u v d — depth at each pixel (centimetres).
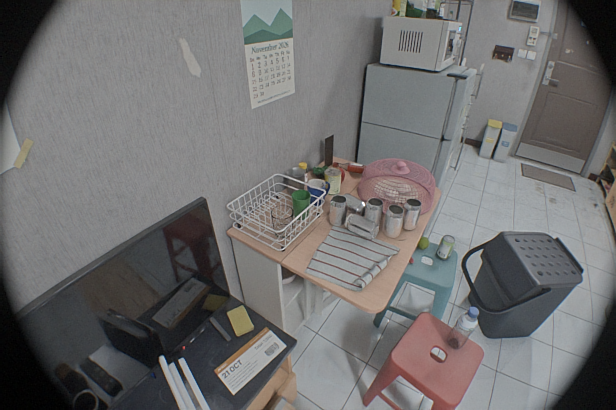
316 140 144.9
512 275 124.8
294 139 127.9
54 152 53.2
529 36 264.9
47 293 45.2
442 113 147.7
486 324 140.2
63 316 47.9
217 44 79.0
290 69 109.9
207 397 73.2
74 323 50.3
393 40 146.9
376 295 82.6
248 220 107.7
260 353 84.7
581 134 277.3
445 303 123.4
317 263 92.7
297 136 129.2
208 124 86.1
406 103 156.4
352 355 137.1
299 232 105.6
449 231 216.2
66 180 57.0
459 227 220.1
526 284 116.3
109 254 54.6
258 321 94.3
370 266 91.9
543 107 291.0
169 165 79.1
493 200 252.1
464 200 251.8
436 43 135.7
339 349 139.8
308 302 138.3
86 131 57.7
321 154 154.4
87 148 59.0
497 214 234.2
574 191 266.7
